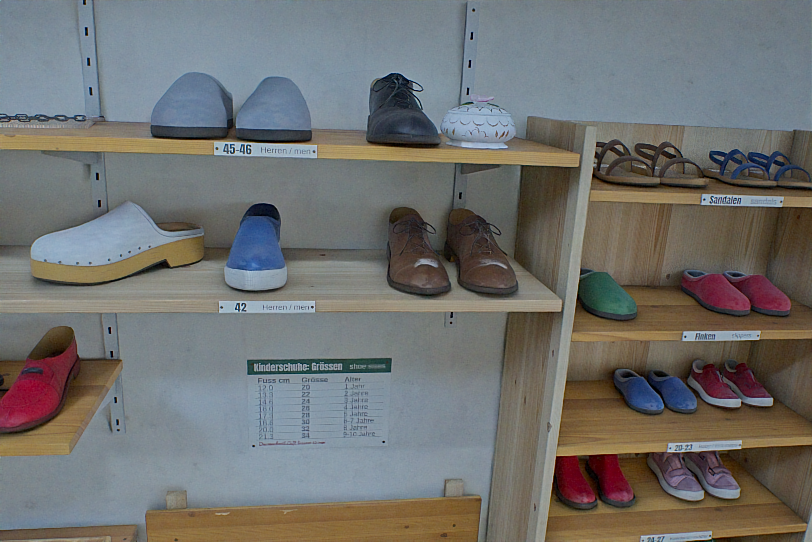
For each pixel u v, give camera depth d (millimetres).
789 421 1306
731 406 1327
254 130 901
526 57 1261
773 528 1302
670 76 1313
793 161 1360
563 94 1292
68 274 977
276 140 949
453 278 1134
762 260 1432
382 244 1325
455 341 1409
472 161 961
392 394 1423
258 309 974
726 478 1390
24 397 1040
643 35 1282
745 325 1184
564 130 1092
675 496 1371
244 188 1253
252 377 1360
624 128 1301
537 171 1217
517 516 1318
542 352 1188
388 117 961
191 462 1399
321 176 1268
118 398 1320
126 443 1365
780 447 1392
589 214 1342
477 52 1245
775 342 1411
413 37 1220
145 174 1219
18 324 1263
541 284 1125
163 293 981
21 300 923
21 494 1363
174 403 1356
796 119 1379
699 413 1323
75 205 1216
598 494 1375
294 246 1299
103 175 1196
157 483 1402
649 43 1288
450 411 1456
